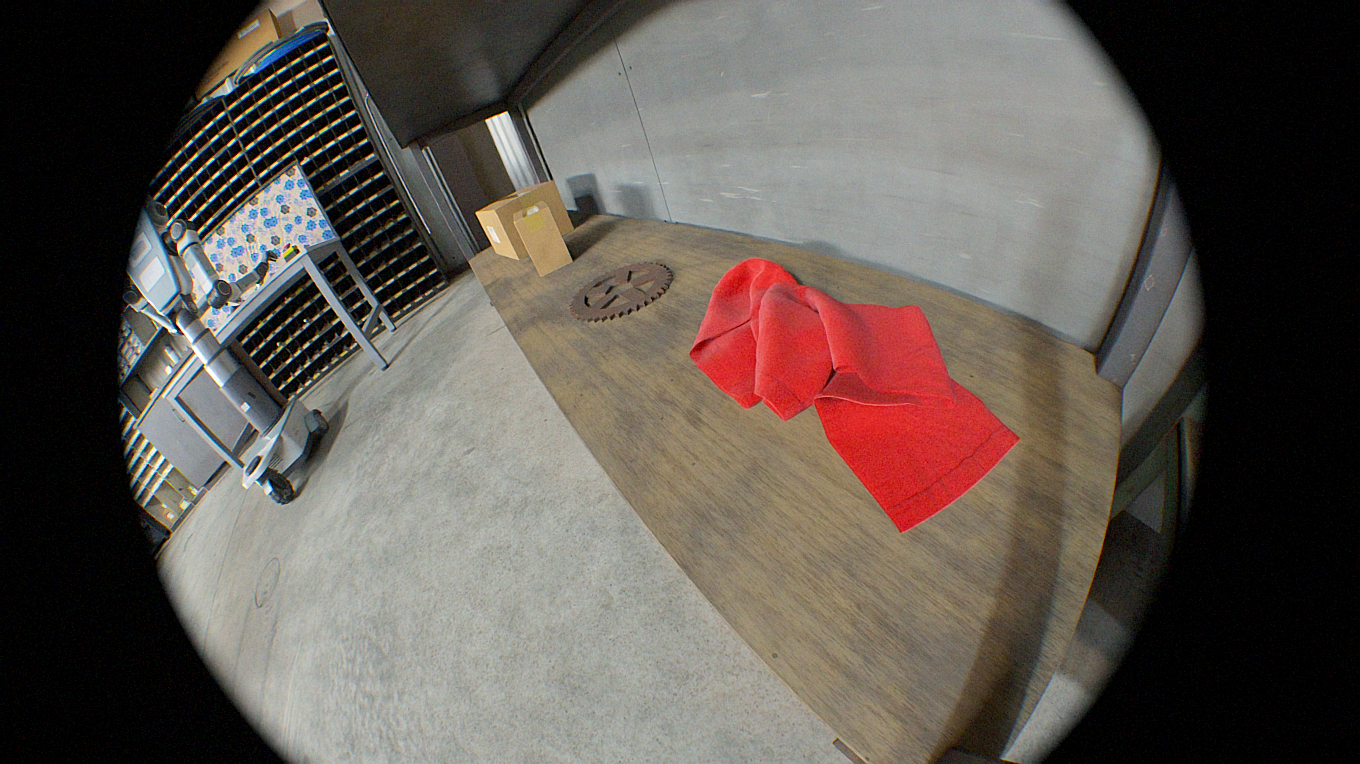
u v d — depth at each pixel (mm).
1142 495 219
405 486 818
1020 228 299
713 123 634
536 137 1413
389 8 243
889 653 170
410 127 895
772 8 367
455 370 1238
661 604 469
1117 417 191
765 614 223
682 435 380
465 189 2206
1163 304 132
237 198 1095
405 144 1081
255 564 688
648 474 353
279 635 469
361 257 2017
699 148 715
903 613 187
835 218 556
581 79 868
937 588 189
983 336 344
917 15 234
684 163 787
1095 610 200
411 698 379
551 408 897
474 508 704
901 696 144
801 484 296
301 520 817
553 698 379
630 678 390
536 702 376
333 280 1768
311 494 915
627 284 712
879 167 429
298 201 1318
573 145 1181
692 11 465
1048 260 283
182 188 761
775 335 383
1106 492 158
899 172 408
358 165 1562
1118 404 198
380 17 251
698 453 356
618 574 524
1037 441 228
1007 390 281
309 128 1278
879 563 222
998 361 310
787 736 282
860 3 274
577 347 580
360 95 1516
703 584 255
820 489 287
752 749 280
